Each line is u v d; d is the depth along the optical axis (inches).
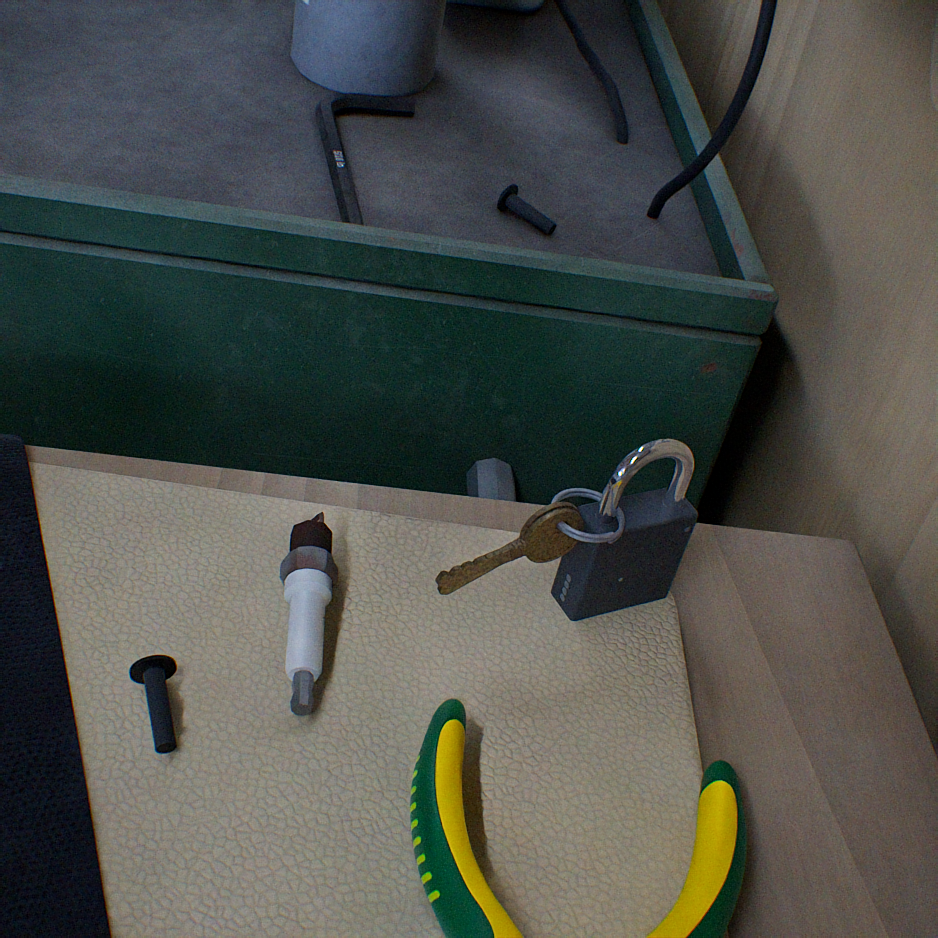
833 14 24.20
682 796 14.92
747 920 14.00
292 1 28.54
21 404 21.58
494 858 13.81
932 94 19.84
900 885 14.73
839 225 22.76
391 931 12.94
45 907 12.42
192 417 21.87
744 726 16.18
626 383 21.71
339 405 21.81
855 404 21.24
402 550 17.27
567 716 15.54
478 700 15.48
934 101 19.75
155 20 26.38
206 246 19.79
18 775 13.49
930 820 15.55
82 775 13.62
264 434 22.15
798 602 18.18
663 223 23.45
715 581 18.21
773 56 27.24
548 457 22.68
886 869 14.87
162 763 13.98
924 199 19.69
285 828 13.63
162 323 20.65
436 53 25.91
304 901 13.02
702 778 14.69
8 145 21.33
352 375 21.42
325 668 15.43
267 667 15.28
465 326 20.88
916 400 19.18
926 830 15.42
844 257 22.38
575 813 14.46
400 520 17.72
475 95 26.37
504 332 20.97
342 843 13.62
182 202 19.59
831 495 21.75
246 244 19.79
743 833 13.83
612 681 16.12
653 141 26.21
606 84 26.82
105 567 16.05
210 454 22.39
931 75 19.95
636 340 21.16
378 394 21.69
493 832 14.07
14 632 14.94
